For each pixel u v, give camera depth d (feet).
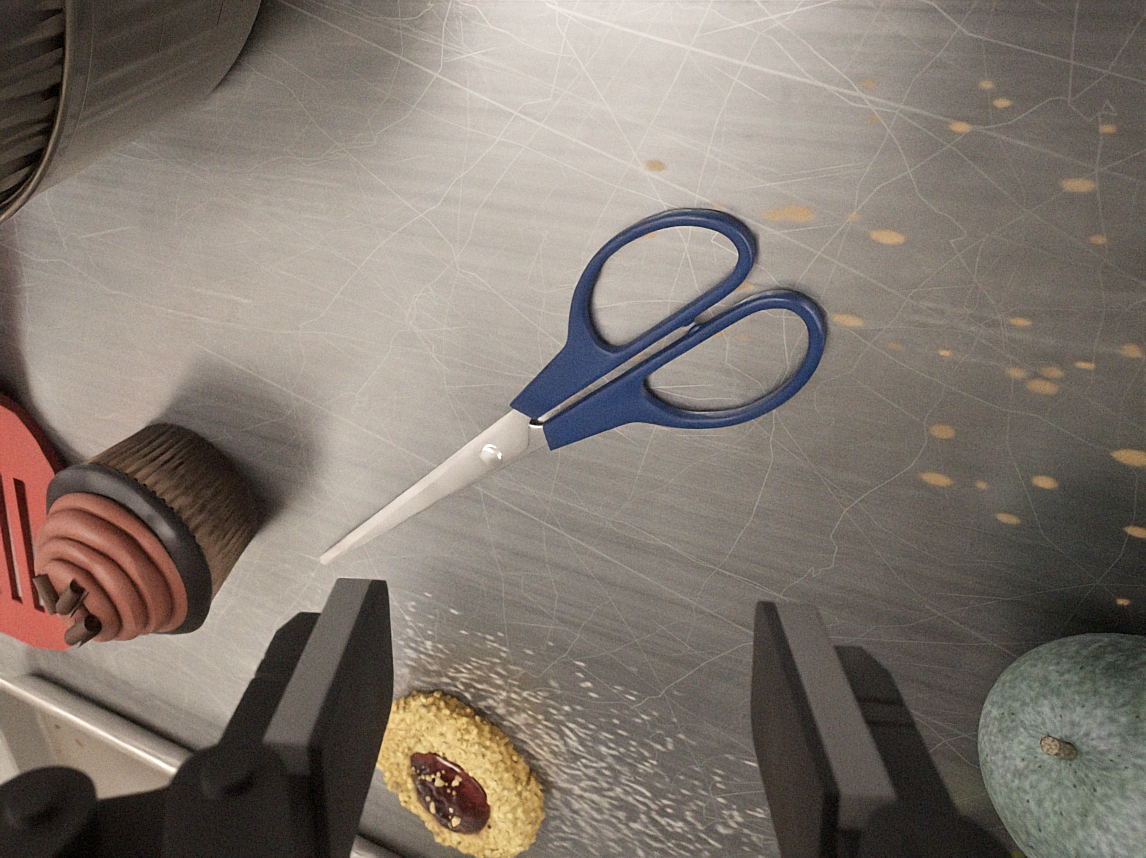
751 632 0.784
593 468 0.784
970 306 0.580
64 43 0.536
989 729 0.572
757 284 0.640
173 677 1.329
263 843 0.293
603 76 0.625
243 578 1.122
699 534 0.763
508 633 0.934
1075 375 0.569
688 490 0.748
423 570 0.953
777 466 0.698
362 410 0.887
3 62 0.514
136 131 0.705
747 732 0.839
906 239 0.580
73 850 0.301
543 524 0.842
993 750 0.563
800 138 0.582
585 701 0.926
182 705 1.357
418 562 0.951
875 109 0.554
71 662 1.474
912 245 0.580
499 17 0.641
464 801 1.000
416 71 0.691
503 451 0.809
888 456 0.652
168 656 1.307
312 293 0.848
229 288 0.898
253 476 1.018
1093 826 0.506
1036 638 0.661
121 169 0.894
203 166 0.840
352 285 0.820
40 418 1.177
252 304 0.893
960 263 0.571
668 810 0.942
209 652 1.246
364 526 0.949
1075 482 0.598
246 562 1.103
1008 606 0.660
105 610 0.920
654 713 0.886
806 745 0.328
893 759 0.335
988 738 0.571
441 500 0.883
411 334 0.813
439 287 0.774
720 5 0.569
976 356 0.592
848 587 0.717
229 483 1.010
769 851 0.897
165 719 1.405
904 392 0.625
